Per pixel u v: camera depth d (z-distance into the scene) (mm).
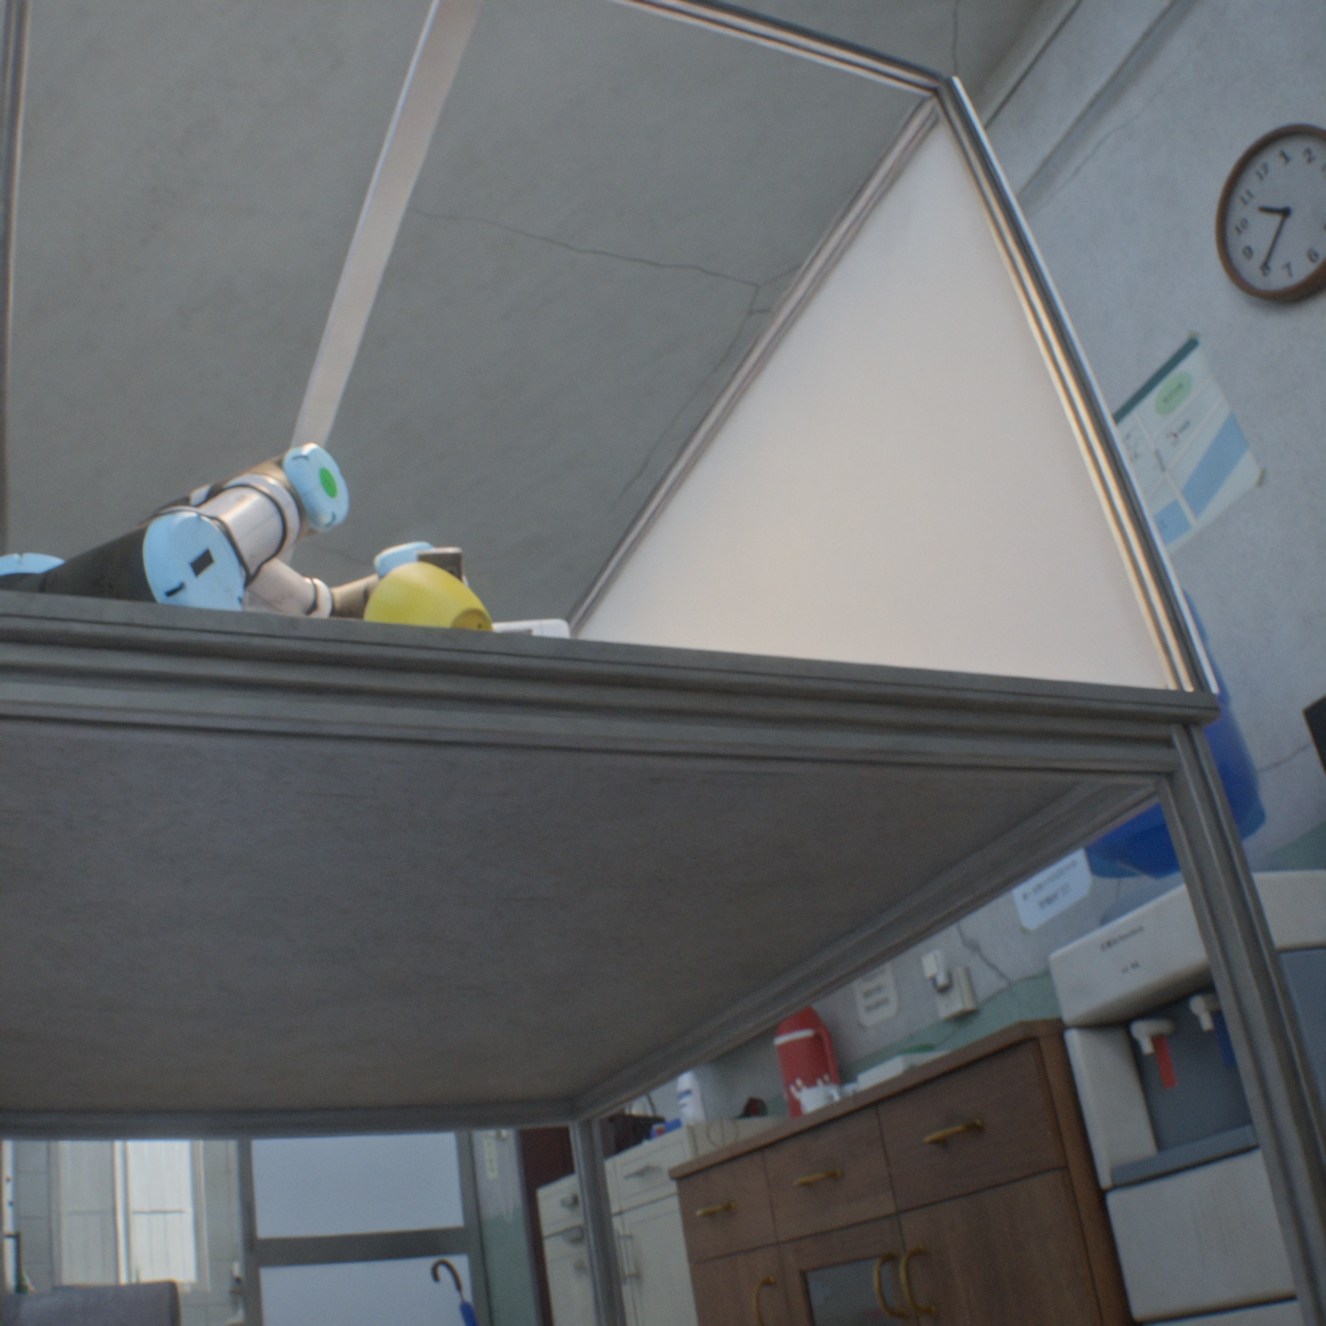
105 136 2321
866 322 1247
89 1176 7976
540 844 828
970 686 731
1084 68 2247
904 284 1190
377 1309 4683
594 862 872
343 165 2501
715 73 2438
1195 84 1988
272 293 2777
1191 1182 1419
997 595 1041
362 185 2555
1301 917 1504
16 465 3121
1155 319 2074
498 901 917
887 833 909
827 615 1278
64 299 2671
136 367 2901
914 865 985
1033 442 1010
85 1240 7752
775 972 1216
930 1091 1868
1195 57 1986
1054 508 983
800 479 1345
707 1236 2461
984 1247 1713
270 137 2406
